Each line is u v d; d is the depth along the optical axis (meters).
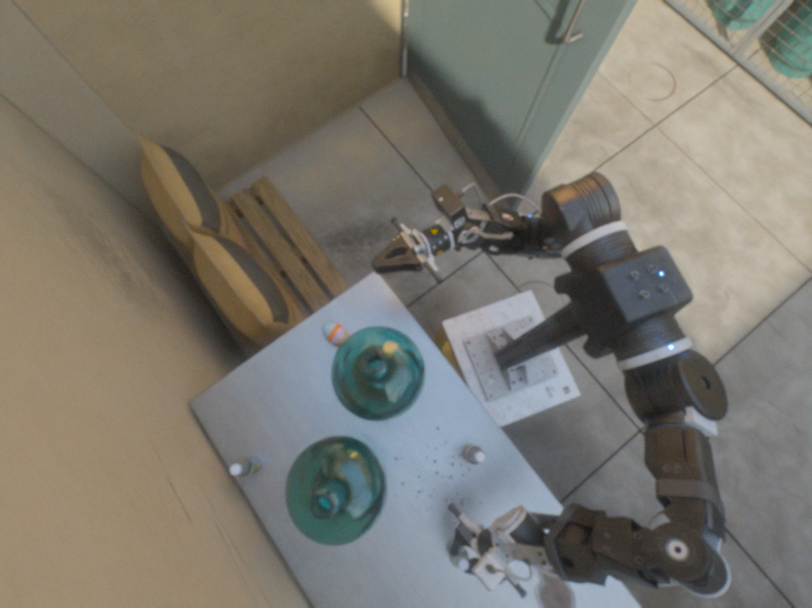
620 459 1.693
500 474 0.878
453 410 0.912
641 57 2.223
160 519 0.596
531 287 1.881
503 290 1.877
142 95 1.406
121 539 0.507
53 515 0.445
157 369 0.913
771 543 1.617
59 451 0.510
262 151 1.973
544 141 1.417
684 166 2.051
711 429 0.550
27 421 0.496
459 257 1.916
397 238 0.795
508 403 1.286
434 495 0.867
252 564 0.740
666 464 0.531
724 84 2.181
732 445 1.710
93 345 0.741
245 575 0.697
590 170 2.041
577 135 2.093
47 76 1.193
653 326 0.588
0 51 1.084
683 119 2.123
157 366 0.923
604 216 0.640
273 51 1.584
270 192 1.892
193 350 1.217
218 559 0.659
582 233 0.634
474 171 1.985
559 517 0.591
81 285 0.850
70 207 1.080
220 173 1.917
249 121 1.781
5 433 0.458
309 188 2.003
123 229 1.383
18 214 0.807
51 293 0.728
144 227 1.668
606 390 1.767
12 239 0.729
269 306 1.272
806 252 1.937
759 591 1.574
